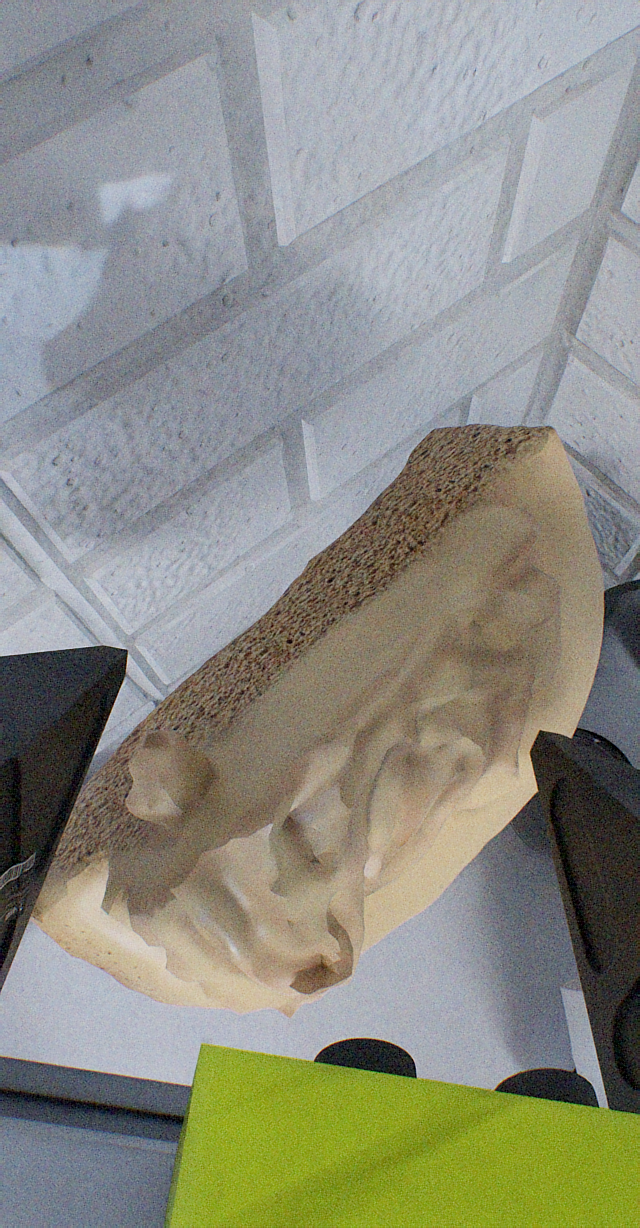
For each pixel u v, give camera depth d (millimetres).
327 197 227
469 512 130
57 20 147
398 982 325
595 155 305
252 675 134
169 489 285
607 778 105
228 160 195
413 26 202
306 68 191
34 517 250
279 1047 318
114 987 332
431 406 375
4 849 75
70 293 194
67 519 259
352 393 321
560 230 340
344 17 187
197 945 108
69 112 165
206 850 102
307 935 107
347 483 388
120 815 126
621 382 402
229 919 103
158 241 200
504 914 333
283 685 126
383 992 324
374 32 196
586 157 302
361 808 110
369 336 296
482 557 120
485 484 132
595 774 106
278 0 177
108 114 168
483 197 277
